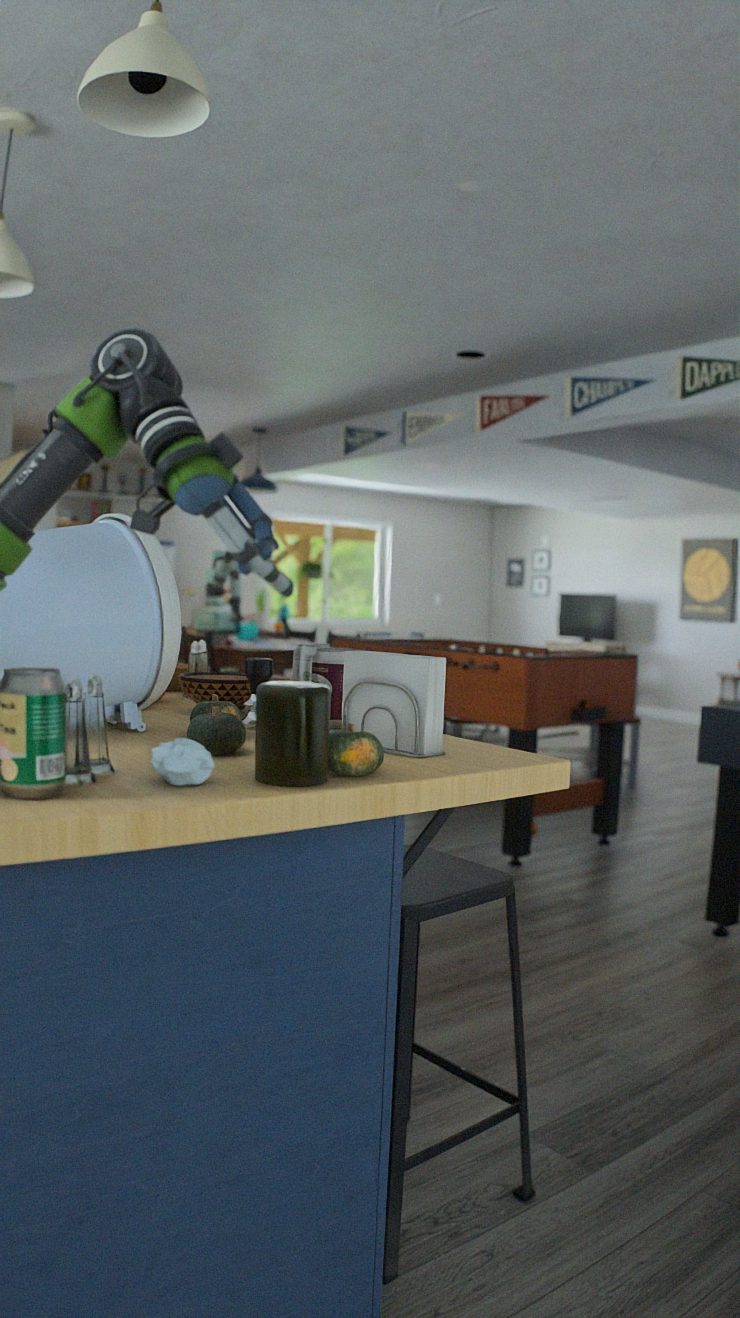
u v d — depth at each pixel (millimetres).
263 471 6981
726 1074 1932
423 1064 2012
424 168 2329
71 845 752
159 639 1169
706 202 2390
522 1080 1472
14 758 791
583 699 3810
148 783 907
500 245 2866
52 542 1124
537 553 10170
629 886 3428
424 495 9897
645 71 1754
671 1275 1253
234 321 3835
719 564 8225
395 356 4357
